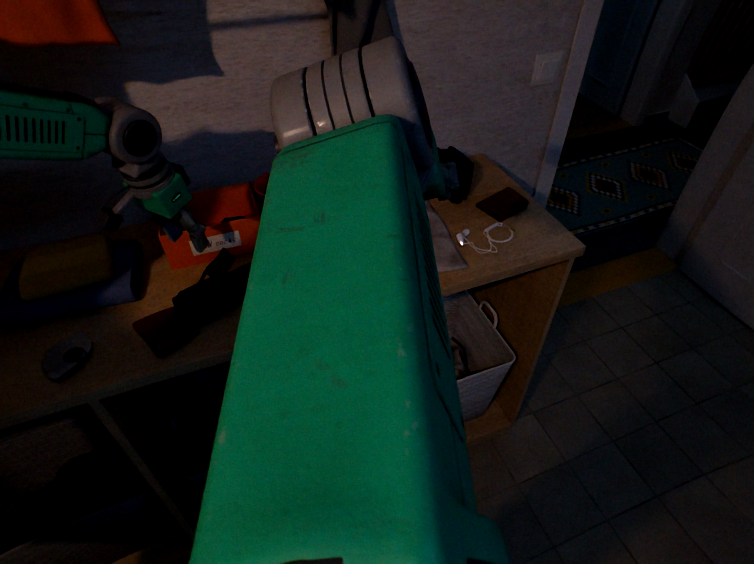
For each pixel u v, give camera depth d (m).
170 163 0.725
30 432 1.326
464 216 1.161
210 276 0.887
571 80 1.334
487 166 1.337
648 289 2.229
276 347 0.129
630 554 1.410
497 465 1.600
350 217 0.156
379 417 0.106
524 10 1.162
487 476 1.573
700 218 2.193
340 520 0.092
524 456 1.624
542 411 1.752
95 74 0.908
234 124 1.068
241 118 1.065
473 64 1.202
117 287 0.908
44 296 0.867
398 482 0.095
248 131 1.090
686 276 2.297
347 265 0.141
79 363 0.819
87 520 1.096
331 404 0.112
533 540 1.430
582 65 1.316
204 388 1.476
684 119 3.444
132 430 0.973
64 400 0.781
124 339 0.871
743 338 2.016
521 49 1.227
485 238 1.098
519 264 1.032
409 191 0.175
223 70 0.989
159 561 1.316
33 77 0.880
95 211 1.073
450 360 0.162
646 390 1.822
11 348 0.855
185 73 0.965
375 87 0.226
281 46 1.002
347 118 0.230
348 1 0.928
